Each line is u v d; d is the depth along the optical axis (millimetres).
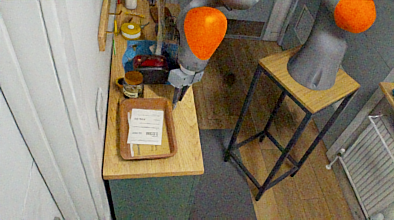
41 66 416
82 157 604
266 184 1804
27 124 482
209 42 935
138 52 1268
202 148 2147
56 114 493
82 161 615
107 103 1084
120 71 1179
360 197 1925
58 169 607
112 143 973
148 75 1124
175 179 1009
